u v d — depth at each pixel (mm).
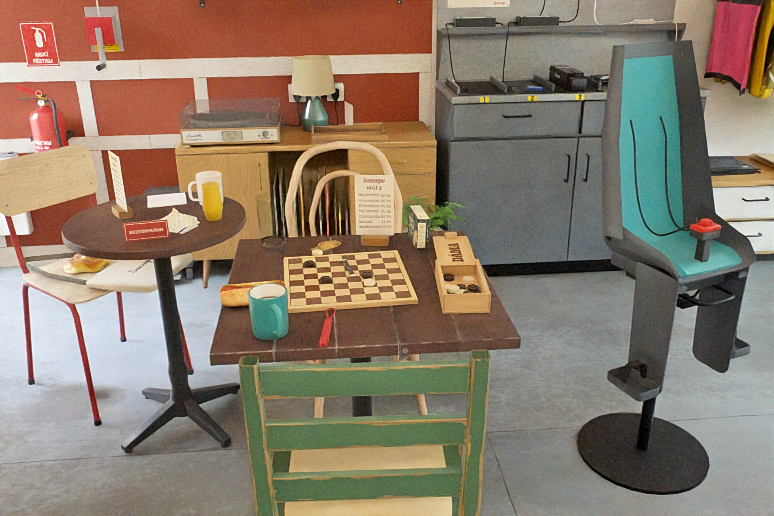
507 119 3213
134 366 2817
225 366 2810
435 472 1235
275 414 2512
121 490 2161
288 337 1502
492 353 2879
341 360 2842
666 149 2062
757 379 2684
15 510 2088
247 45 3429
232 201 2342
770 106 3783
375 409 2533
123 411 2538
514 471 2222
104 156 3572
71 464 2275
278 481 1228
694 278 1890
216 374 2757
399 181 3290
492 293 1686
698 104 2042
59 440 2389
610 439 2336
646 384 2026
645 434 2254
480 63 3547
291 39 3436
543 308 3240
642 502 2090
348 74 3523
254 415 1144
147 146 3566
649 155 2099
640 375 2041
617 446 2301
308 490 1238
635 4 3504
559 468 2232
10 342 3004
